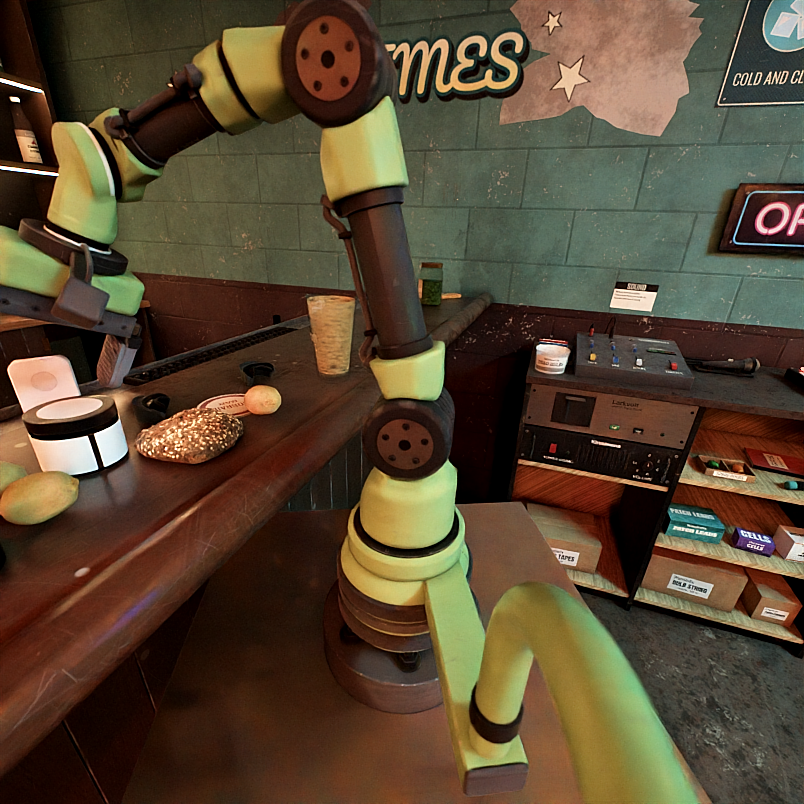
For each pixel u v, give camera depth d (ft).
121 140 0.960
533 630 0.481
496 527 2.191
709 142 4.501
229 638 1.550
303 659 1.485
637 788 0.305
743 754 3.810
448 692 0.938
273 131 5.994
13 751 0.713
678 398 4.042
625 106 4.614
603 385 4.242
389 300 1.009
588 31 4.477
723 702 4.235
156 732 1.256
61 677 0.786
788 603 4.683
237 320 7.508
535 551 2.035
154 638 2.097
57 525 1.213
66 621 0.841
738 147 4.441
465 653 1.023
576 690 0.380
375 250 0.966
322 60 0.802
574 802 1.136
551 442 4.710
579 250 5.301
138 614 0.927
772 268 4.737
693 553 4.670
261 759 1.202
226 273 7.197
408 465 1.125
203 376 2.437
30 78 6.408
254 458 1.601
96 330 1.163
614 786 0.312
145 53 6.171
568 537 5.411
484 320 6.043
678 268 5.030
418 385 1.054
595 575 5.428
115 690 1.926
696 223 4.806
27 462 1.518
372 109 0.858
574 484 6.530
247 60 0.839
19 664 0.762
